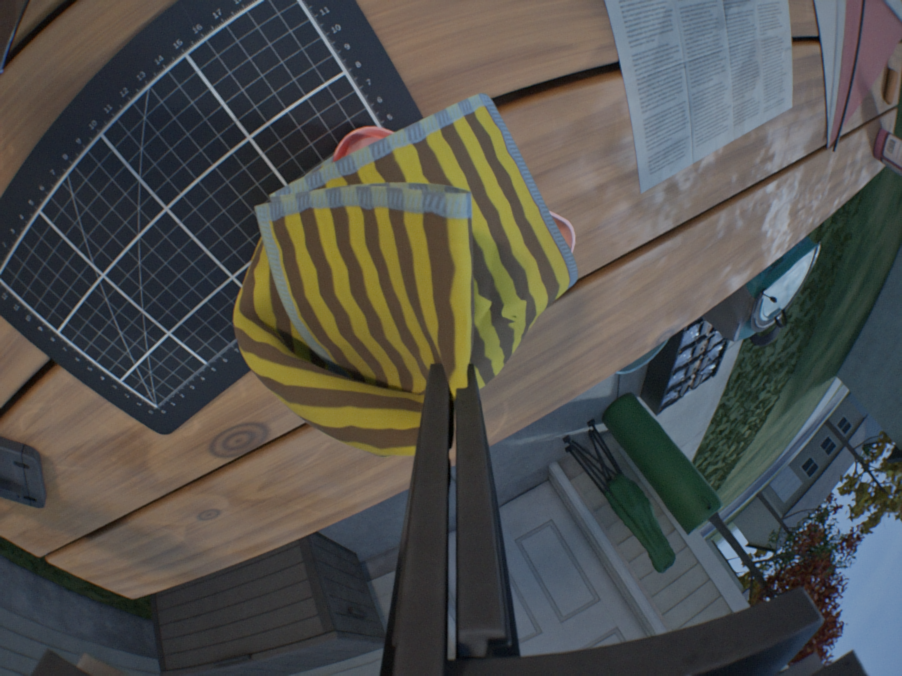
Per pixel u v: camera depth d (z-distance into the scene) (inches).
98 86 4.41
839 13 7.83
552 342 13.06
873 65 10.52
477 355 5.71
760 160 11.66
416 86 6.88
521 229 5.21
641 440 75.53
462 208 3.02
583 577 76.71
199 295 7.66
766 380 139.70
